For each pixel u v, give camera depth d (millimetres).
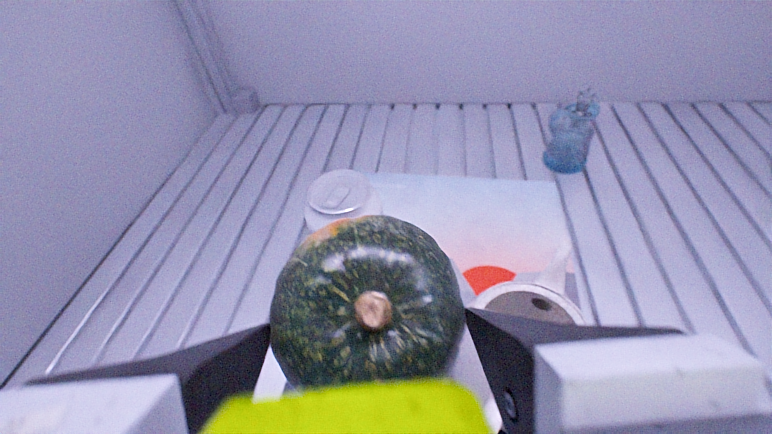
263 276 451
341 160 600
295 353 112
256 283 445
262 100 741
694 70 598
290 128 679
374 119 677
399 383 110
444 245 462
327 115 700
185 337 408
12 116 382
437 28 599
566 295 401
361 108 708
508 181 534
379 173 569
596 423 66
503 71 638
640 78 618
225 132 693
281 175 585
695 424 65
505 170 551
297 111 719
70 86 440
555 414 68
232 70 700
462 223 485
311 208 288
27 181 398
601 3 545
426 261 121
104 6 480
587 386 65
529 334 88
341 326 113
